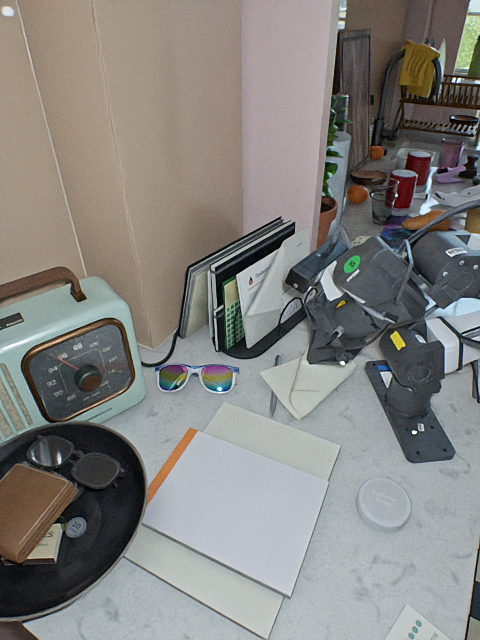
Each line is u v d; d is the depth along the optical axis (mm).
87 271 753
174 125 644
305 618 428
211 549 471
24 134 582
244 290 714
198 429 629
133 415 653
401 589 448
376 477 537
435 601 437
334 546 487
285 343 787
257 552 468
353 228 1186
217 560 462
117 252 680
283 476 544
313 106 730
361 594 445
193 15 606
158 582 459
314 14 652
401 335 577
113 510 507
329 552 482
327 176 900
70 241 709
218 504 515
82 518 504
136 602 443
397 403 621
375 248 470
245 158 852
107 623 427
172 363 748
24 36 539
